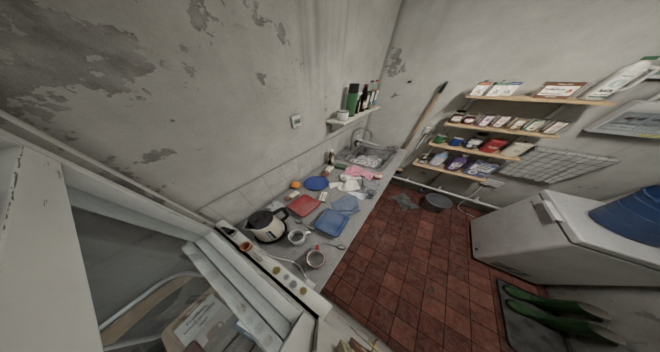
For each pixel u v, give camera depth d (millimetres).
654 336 739
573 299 1033
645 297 815
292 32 537
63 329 75
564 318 927
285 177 979
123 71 307
